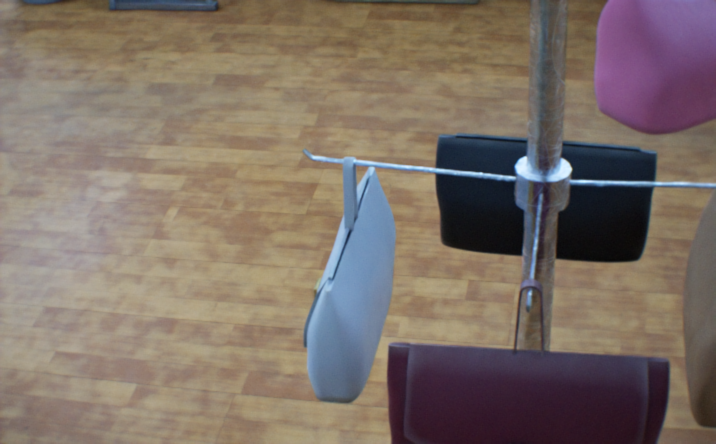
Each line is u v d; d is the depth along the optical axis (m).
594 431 1.028
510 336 2.213
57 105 3.075
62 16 3.573
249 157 2.802
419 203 2.606
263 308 2.317
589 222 1.338
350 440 2.002
